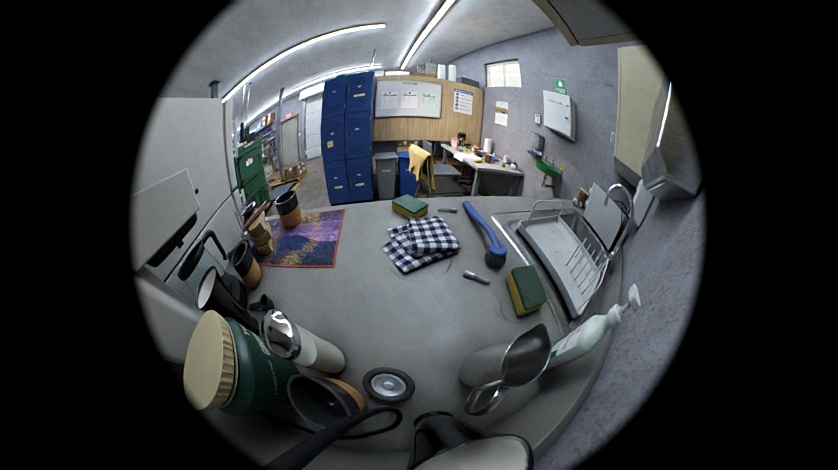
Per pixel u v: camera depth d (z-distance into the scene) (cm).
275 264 25.2
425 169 146.3
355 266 29.3
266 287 19.6
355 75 104.5
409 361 16.1
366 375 10.6
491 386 7.2
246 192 120.2
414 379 13.4
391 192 225.5
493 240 31.5
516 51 53.4
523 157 150.9
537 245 32.7
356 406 5.3
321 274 26.6
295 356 5.7
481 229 40.3
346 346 16.6
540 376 7.8
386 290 26.0
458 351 17.3
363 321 20.8
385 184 215.6
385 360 15.9
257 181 151.7
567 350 6.1
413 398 10.2
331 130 143.1
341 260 30.1
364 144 165.8
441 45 130.4
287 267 25.8
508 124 157.3
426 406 8.8
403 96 170.3
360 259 30.8
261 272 21.9
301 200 227.2
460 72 209.1
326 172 172.7
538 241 36.6
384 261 31.0
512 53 62.7
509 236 37.9
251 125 213.3
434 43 124.3
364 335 18.8
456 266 30.8
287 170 268.2
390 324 21.0
